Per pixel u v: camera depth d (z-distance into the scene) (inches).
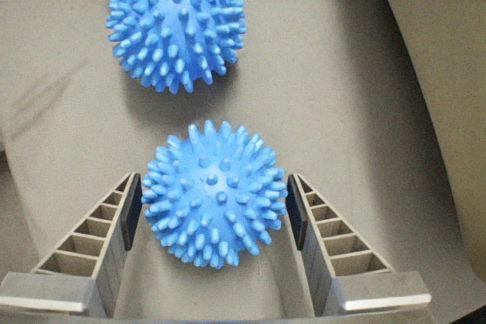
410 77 7.81
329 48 7.75
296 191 5.89
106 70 7.63
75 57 7.60
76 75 7.61
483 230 5.70
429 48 5.88
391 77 7.80
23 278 3.62
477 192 5.65
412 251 7.88
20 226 36.34
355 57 7.77
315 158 7.78
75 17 7.58
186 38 5.59
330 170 7.80
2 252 36.31
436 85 6.04
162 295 7.74
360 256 4.52
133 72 6.38
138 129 7.67
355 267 4.61
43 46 7.57
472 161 5.59
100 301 3.91
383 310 3.68
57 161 7.63
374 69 7.79
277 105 7.74
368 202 7.83
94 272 4.00
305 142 7.77
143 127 7.67
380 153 7.82
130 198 5.52
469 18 4.60
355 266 4.60
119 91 7.64
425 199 7.87
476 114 5.16
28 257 36.41
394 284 3.84
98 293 3.85
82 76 7.61
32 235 7.69
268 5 7.70
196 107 7.70
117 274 4.85
